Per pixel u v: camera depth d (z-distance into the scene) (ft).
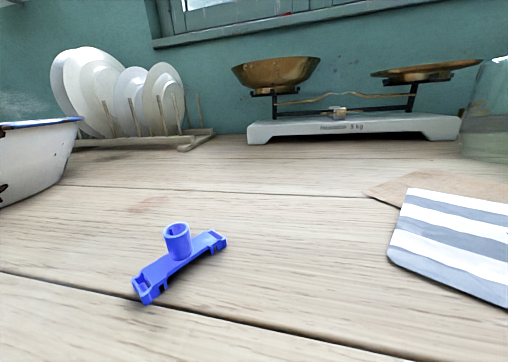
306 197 0.666
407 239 0.432
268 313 0.317
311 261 0.409
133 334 0.302
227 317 0.319
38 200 0.813
